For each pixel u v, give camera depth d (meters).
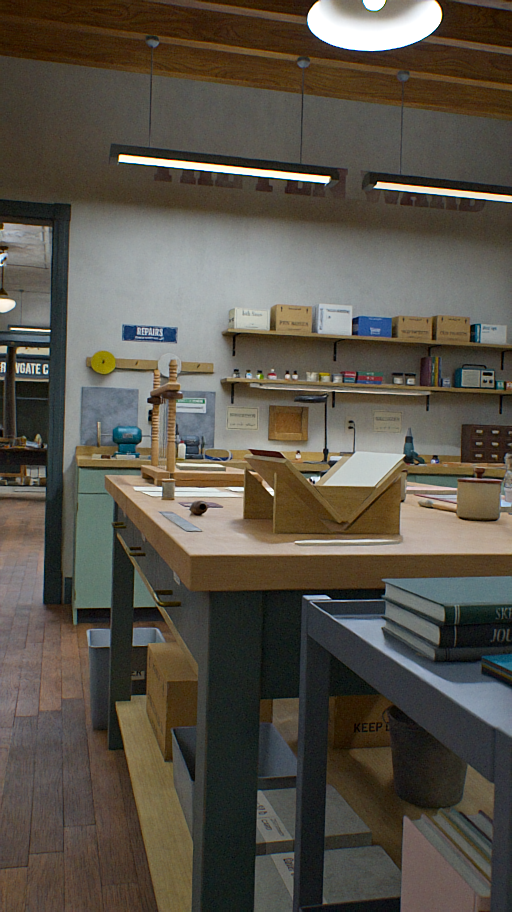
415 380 5.634
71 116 5.081
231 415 5.348
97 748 2.792
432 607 0.791
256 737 1.066
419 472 4.966
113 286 5.162
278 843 1.505
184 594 1.313
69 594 5.125
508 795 0.525
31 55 4.641
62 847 2.121
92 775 2.571
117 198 5.155
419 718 0.654
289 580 1.040
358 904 0.971
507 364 5.787
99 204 5.131
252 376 5.376
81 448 5.102
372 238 5.541
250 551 1.052
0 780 2.515
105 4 4.309
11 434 17.266
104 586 4.587
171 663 2.450
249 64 4.904
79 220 5.106
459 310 5.696
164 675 2.327
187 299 5.268
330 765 2.290
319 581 1.049
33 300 13.850
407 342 5.418
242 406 5.365
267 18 4.155
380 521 1.298
